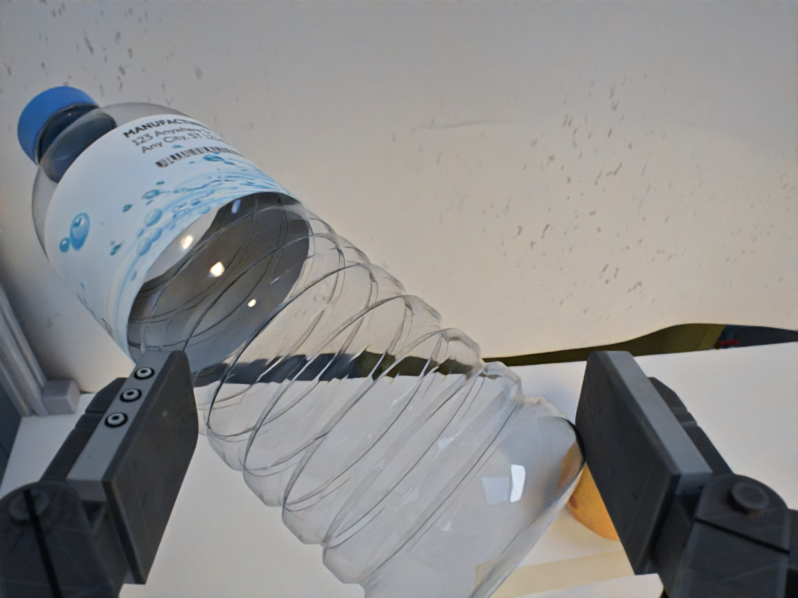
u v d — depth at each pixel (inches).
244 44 11.02
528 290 16.38
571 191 14.26
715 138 14.19
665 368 18.44
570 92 12.34
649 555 3.46
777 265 18.36
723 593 2.18
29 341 14.84
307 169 13.22
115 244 4.73
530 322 17.37
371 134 12.79
